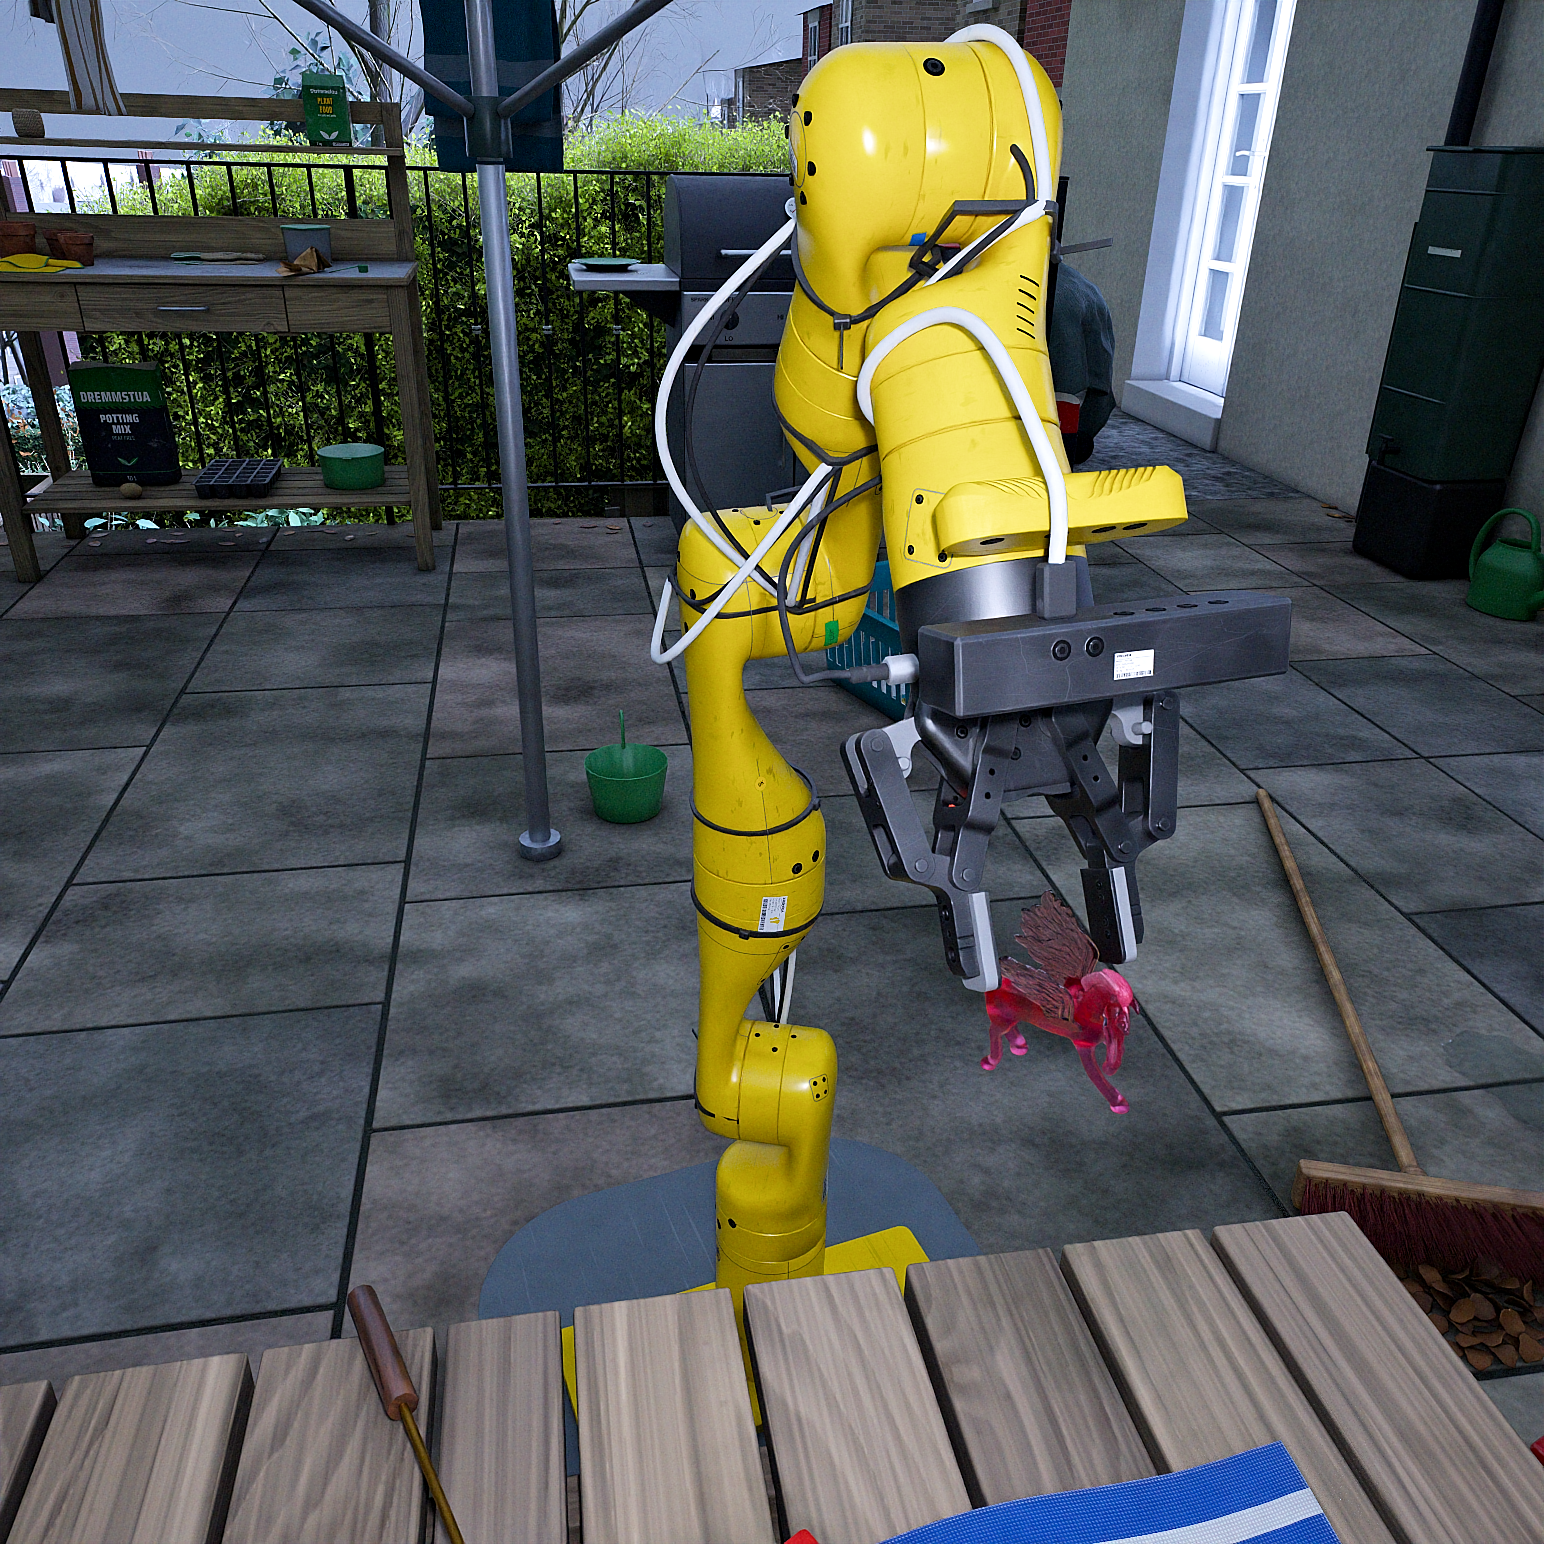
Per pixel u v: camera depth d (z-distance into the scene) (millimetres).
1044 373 481
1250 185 5848
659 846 2523
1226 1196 1718
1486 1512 550
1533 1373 1489
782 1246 1022
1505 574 3782
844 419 598
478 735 2966
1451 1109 1884
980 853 480
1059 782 493
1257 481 5307
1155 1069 1948
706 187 3617
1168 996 2115
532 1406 584
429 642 3491
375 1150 1764
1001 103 474
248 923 2256
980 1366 607
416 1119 1820
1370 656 3532
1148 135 6251
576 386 8761
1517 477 4039
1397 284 4538
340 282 3638
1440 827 2656
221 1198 1682
